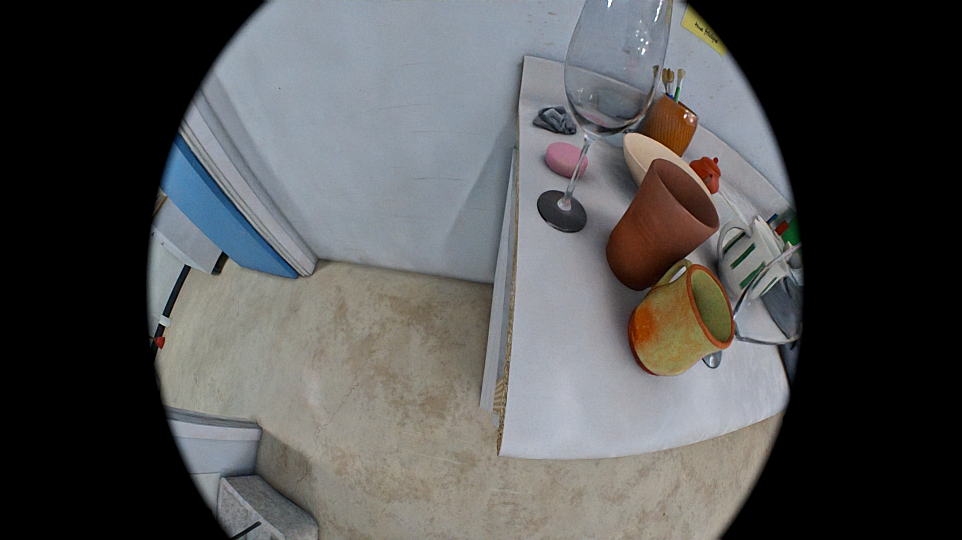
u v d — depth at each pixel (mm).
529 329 187
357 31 302
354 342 1051
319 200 816
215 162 445
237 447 592
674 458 740
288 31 253
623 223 186
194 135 314
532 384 166
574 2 226
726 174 353
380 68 388
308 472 730
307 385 930
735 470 593
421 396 949
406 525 677
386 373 990
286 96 409
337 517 651
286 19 226
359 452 813
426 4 267
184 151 322
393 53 358
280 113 452
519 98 421
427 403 936
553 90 383
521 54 344
